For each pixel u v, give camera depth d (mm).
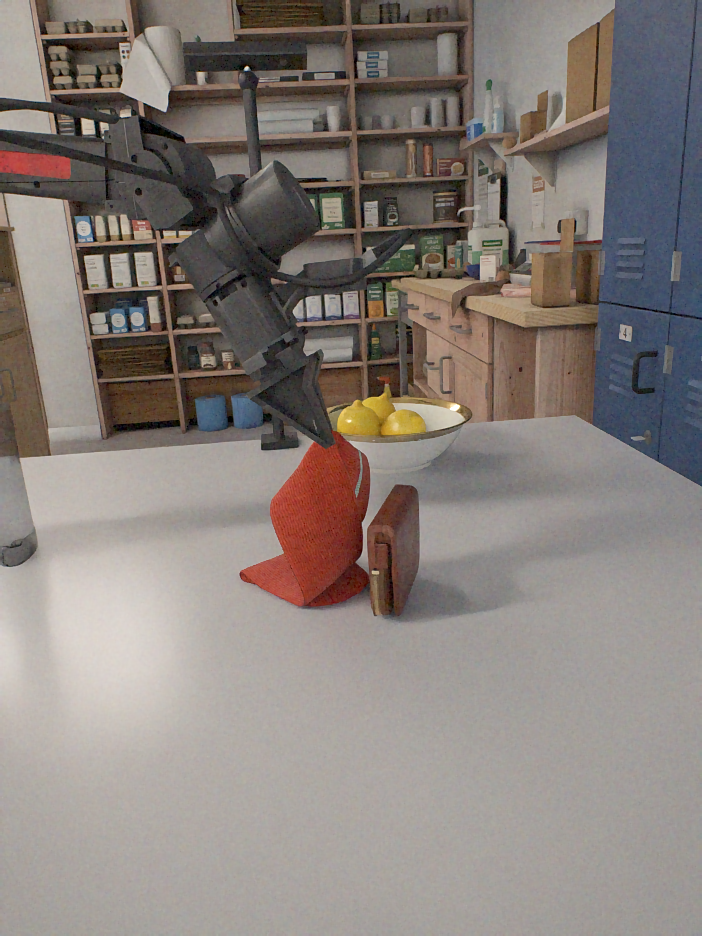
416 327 3336
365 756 439
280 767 433
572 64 2244
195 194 558
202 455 1106
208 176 573
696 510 789
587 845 367
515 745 441
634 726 452
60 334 4075
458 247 3926
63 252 3945
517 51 3152
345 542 624
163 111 3981
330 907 340
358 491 628
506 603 612
